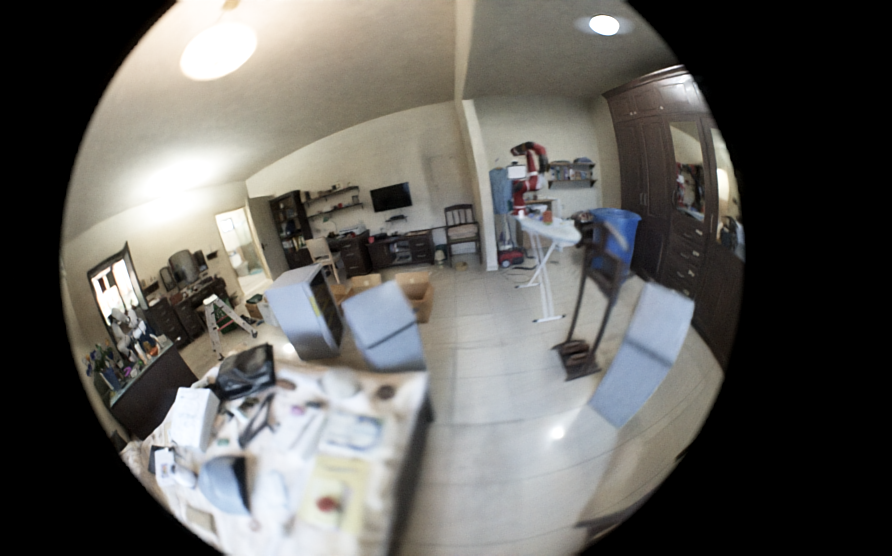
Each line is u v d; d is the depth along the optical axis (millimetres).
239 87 1044
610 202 2464
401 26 940
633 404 416
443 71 1806
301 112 2131
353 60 1342
